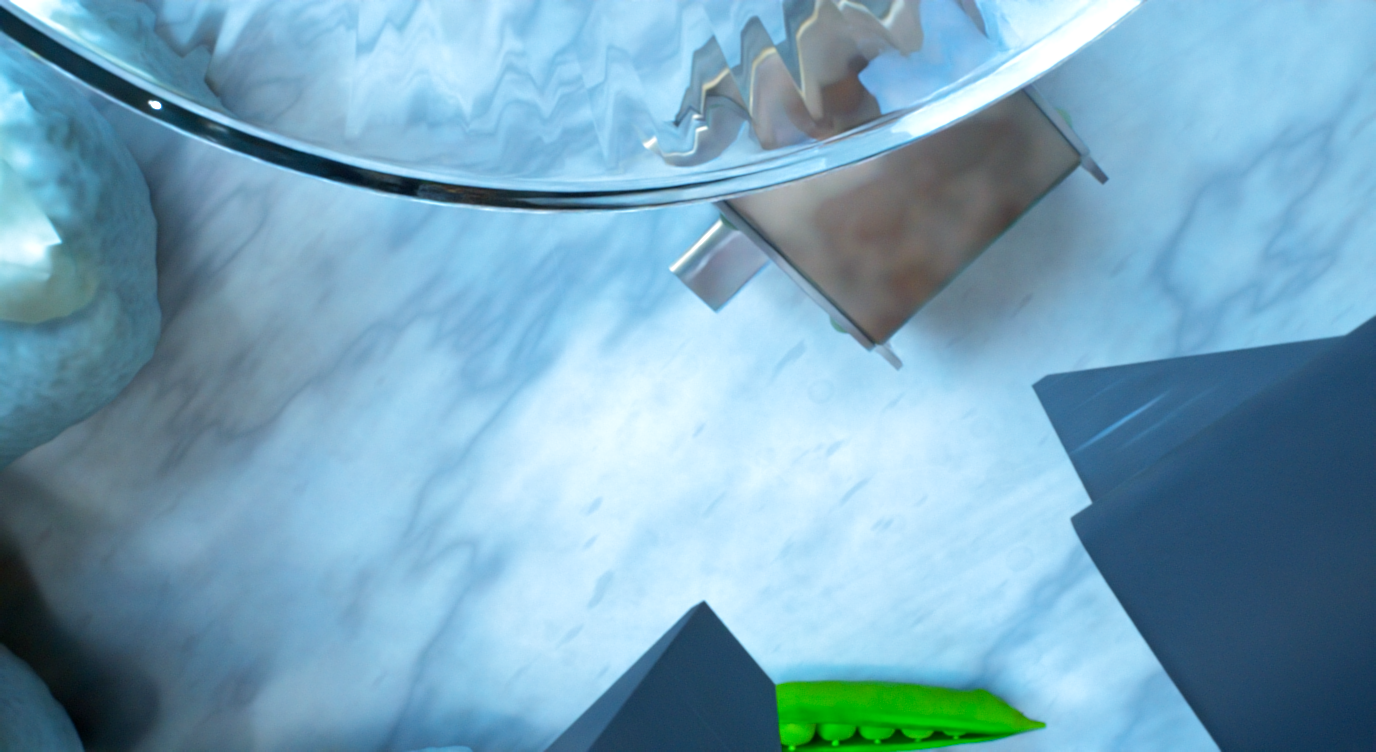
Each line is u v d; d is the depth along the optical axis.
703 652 0.125
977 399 0.308
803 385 0.301
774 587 0.321
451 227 0.275
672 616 0.320
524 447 0.296
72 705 0.305
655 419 0.298
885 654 0.333
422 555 0.303
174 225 0.266
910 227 0.257
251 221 0.268
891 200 0.254
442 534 0.302
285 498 0.293
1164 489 0.051
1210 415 0.079
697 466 0.305
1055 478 0.320
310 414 0.286
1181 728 0.357
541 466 0.299
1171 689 0.351
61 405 0.239
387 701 0.317
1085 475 0.085
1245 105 0.290
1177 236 0.300
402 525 0.300
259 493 0.292
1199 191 0.296
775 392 0.300
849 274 0.259
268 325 0.277
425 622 0.310
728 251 0.267
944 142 0.251
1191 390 0.087
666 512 0.308
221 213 0.267
